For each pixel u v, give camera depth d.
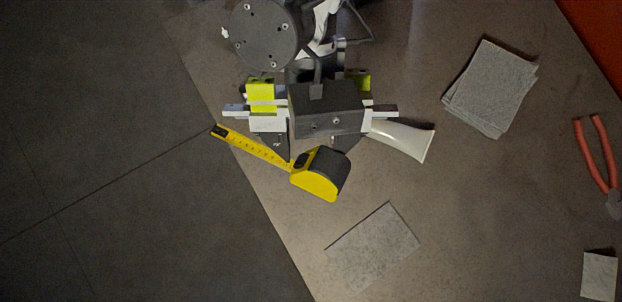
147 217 1.585
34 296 1.552
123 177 1.601
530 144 0.748
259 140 0.748
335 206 0.735
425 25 0.772
